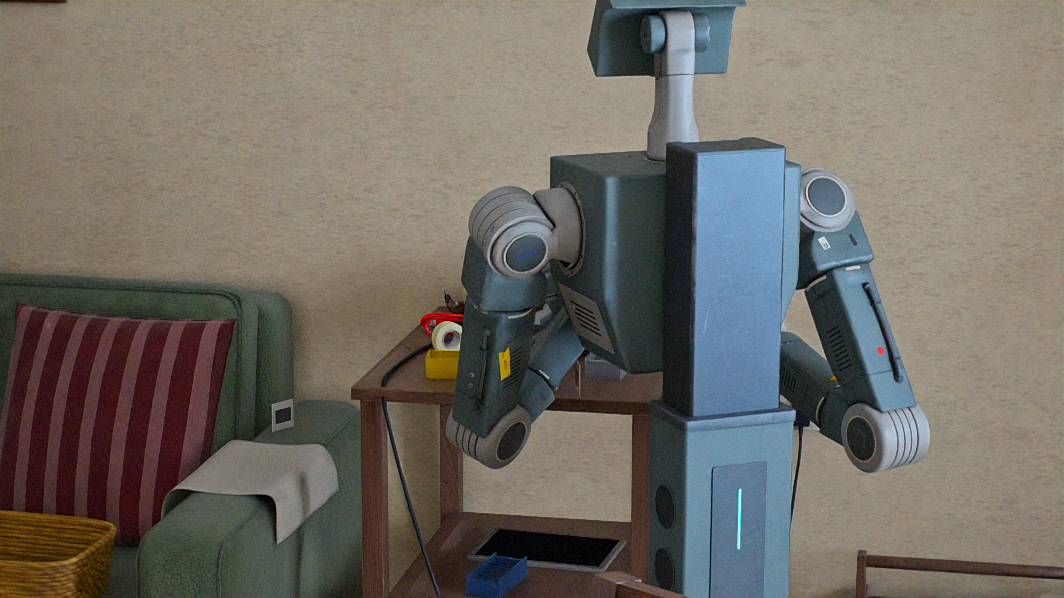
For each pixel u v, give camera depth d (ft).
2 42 14.303
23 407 13.231
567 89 13.678
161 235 14.368
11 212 14.531
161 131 14.224
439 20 13.739
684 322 9.870
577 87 13.664
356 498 13.895
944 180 13.362
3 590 11.921
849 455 10.540
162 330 13.196
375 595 12.428
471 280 10.278
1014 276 13.401
